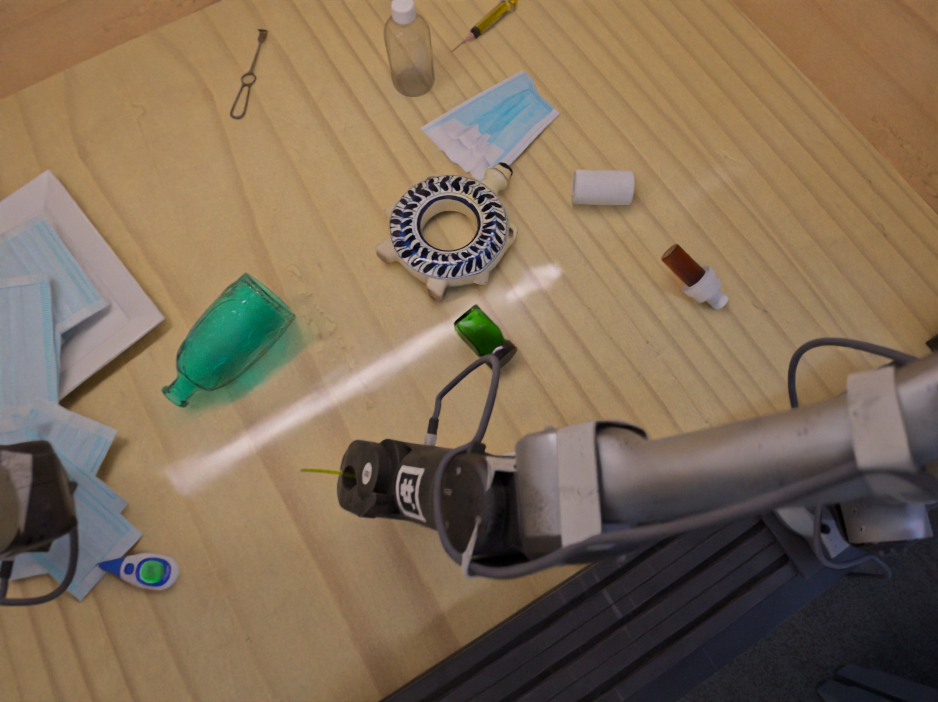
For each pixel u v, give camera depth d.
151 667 0.604
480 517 0.354
